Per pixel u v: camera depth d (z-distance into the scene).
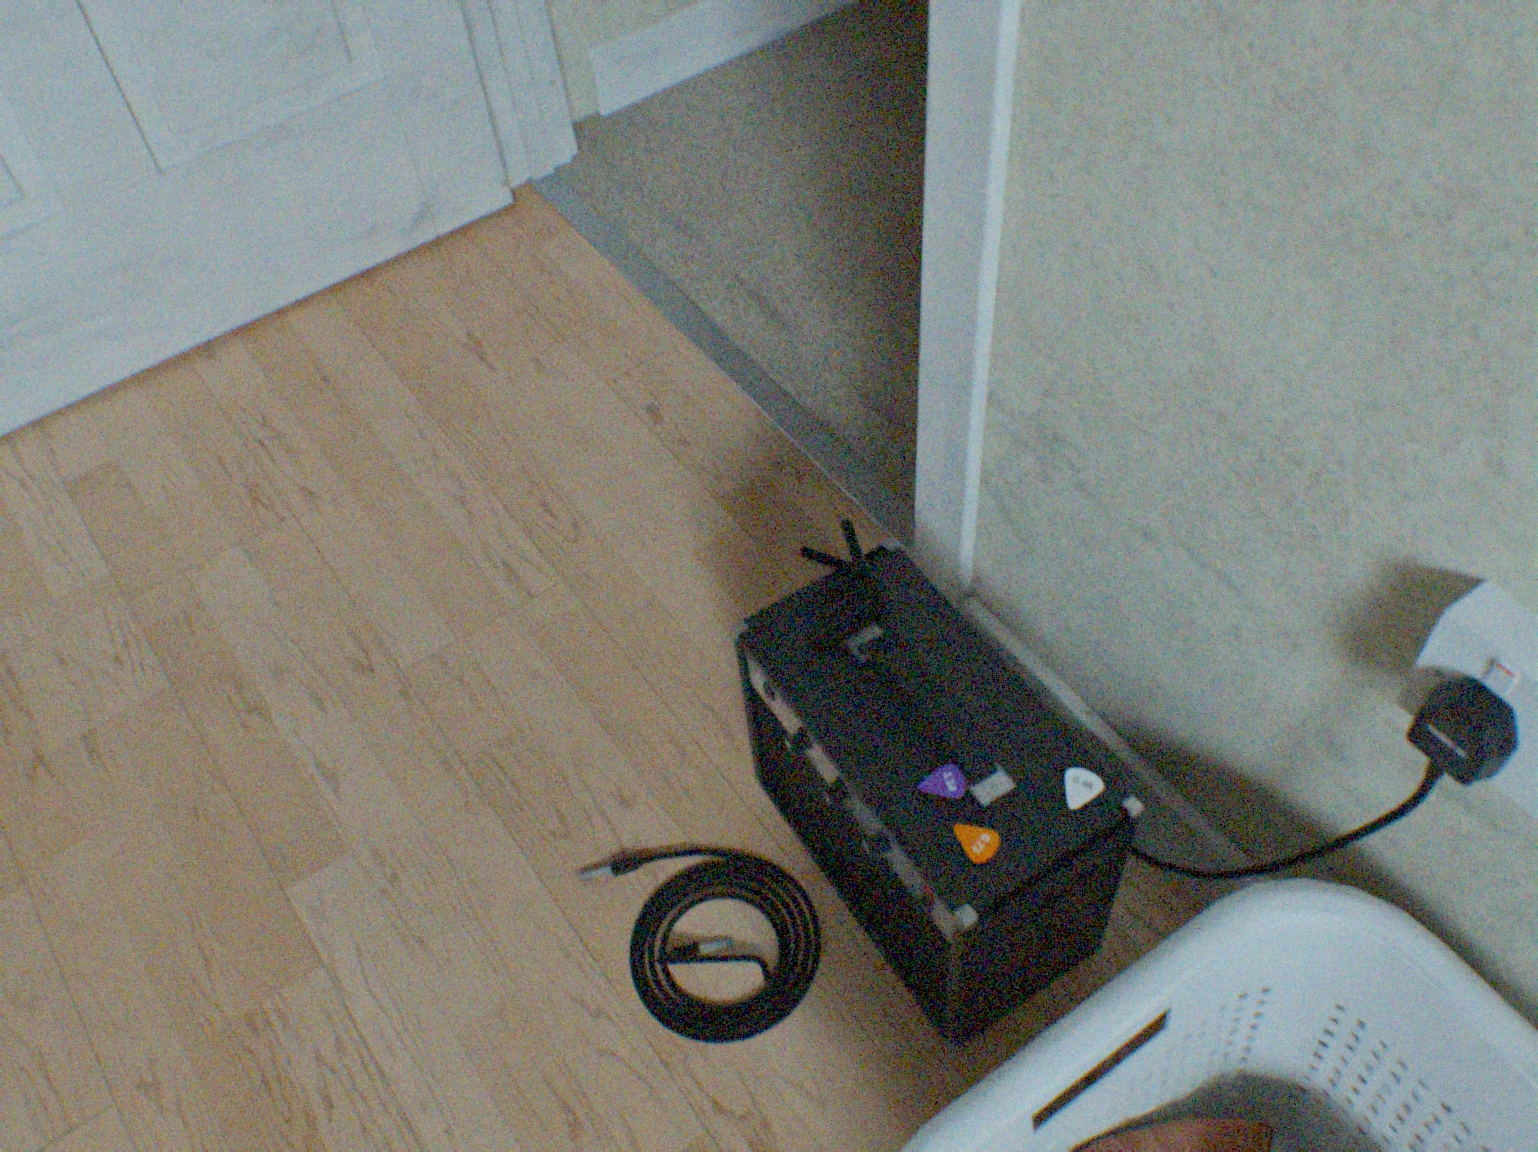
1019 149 0.848
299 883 1.184
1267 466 0.806
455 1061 1.084
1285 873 1.023
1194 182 0.739
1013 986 1.031
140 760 1.267
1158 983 0.818
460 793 1.229
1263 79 0.667
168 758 1.267
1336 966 0.870
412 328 1.609
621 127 1.830
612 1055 1.080
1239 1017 0.922
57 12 1.285
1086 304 0.870
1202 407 0.827
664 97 1.867
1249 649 0.915
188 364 1.589
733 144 1.796
